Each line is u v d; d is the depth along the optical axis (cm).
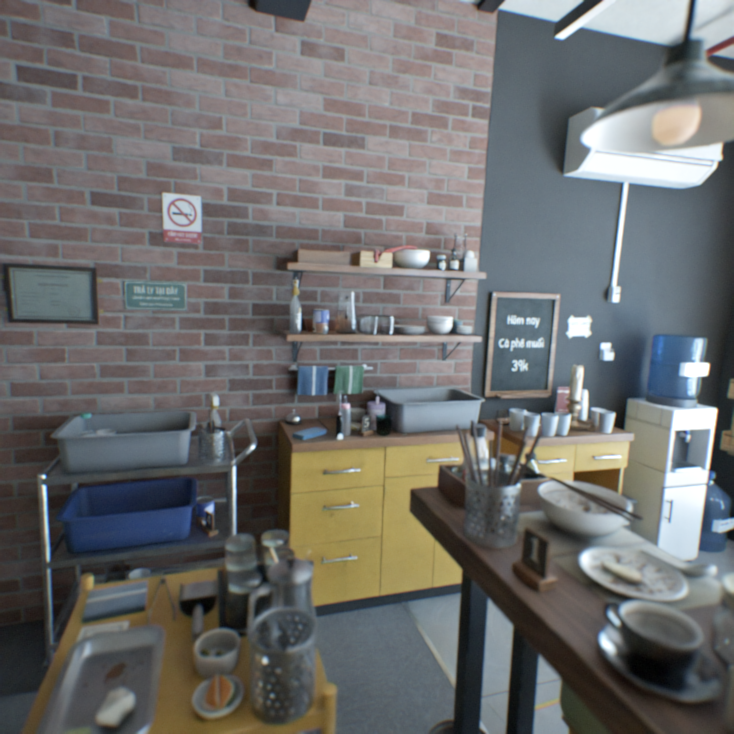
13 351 216.3
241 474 254.5
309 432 227.5
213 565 247.8
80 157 213.0
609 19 266.1
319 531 228.4
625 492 317.9
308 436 223.8
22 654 215.0
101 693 86.8
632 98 72.5
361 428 231.4
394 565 243.2
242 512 257.6
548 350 298.0
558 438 258.6
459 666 126.0
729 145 315.9
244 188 234.3
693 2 75.8
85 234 217.7
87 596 113.1
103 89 211.8
